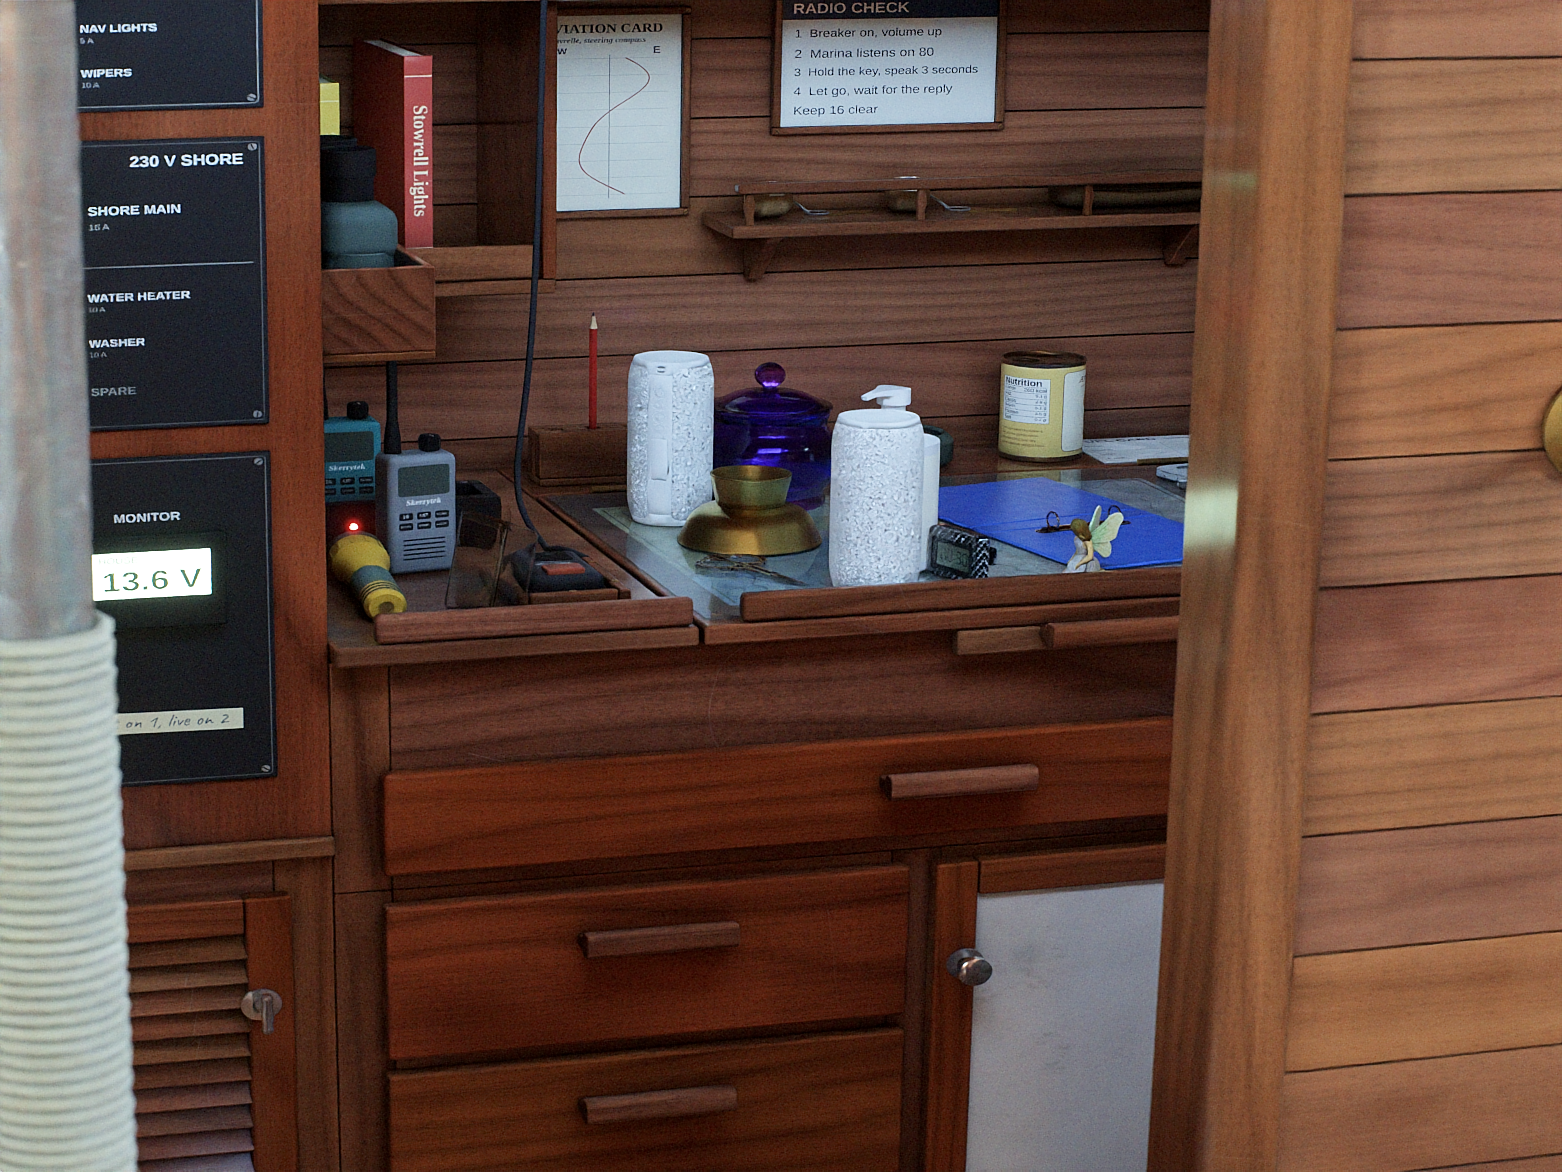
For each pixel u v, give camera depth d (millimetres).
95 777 1347
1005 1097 3397
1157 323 3904
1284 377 2169
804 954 3289
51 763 1338
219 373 3005
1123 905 3370
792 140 3734
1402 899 2314
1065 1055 3401
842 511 3233
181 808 3110
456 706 3151
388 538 3304
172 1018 3153
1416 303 2192
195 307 2983
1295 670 2230
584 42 3638
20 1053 1374
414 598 3242
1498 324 2212
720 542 3399
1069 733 3296
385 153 3476
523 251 3451
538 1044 3244
